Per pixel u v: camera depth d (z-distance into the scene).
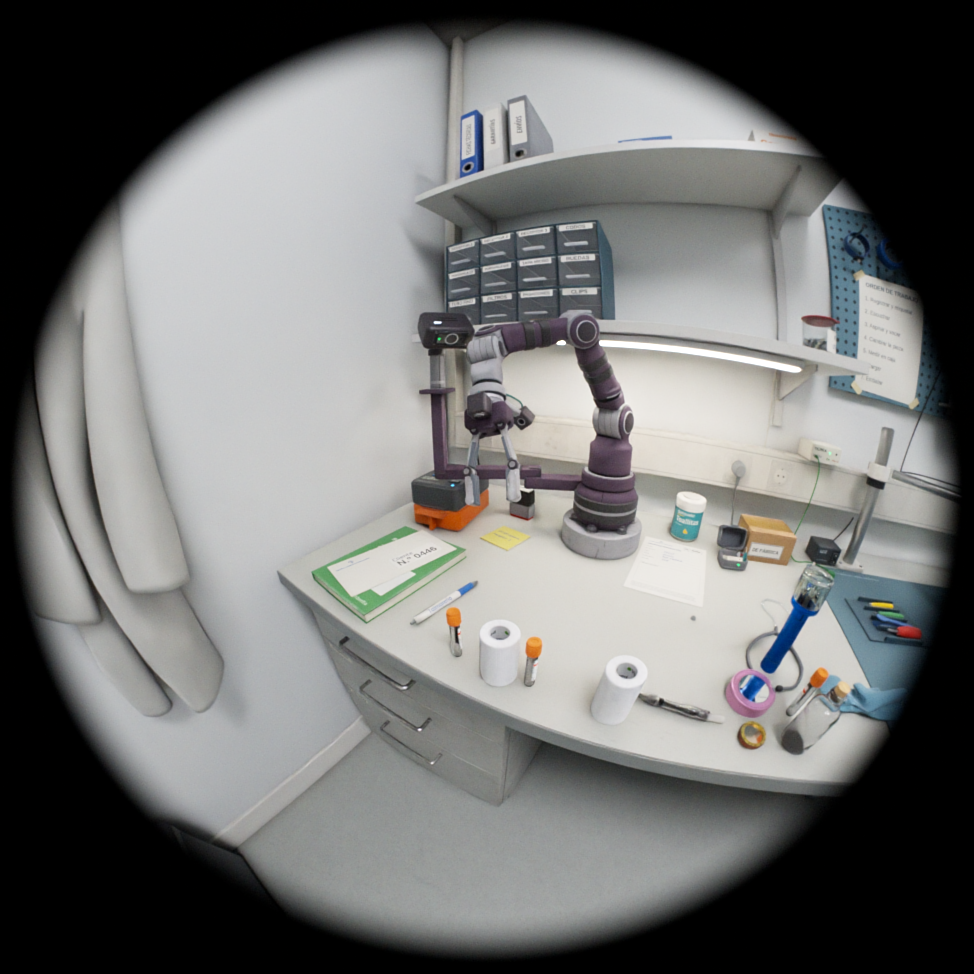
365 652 0.508
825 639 0.271
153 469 0.259
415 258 0.733
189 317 0.320
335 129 0.370
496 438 0.883
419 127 0.546
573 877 0.378
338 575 0.503
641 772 0.653
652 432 0.667
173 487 0.359
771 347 0.346
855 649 0.227
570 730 0.260
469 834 0.521
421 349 0.848
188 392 0.357
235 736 0.433
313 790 0.583
